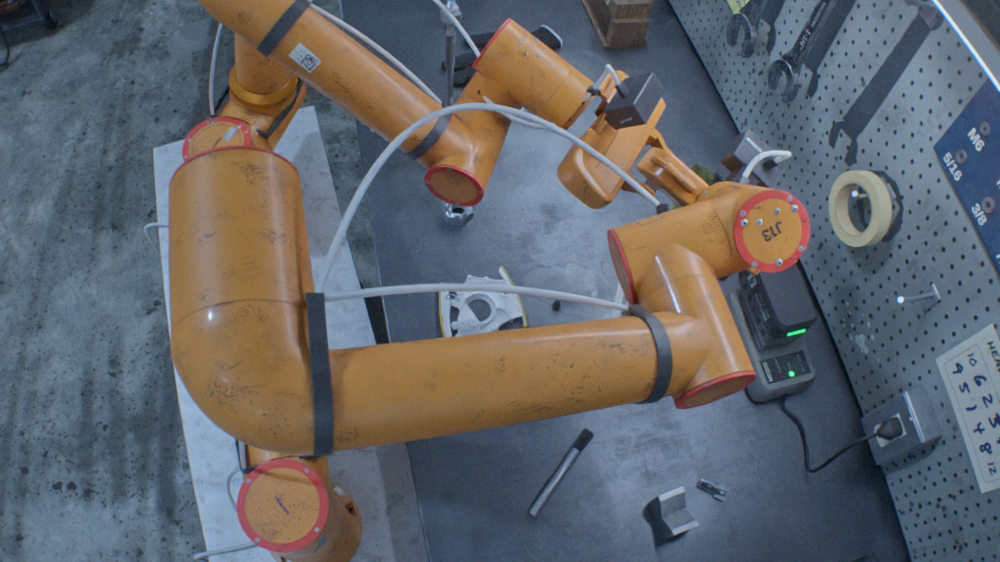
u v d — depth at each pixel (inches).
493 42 32.03
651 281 24.86
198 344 17.70
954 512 31.94
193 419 40.80
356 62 30.57
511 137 49.84
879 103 34.51
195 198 19.69
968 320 30.20
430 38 54.34
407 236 45.29
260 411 17.66
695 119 52.09
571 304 43.71
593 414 40.34
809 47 37.33
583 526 37.15
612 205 47.56
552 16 56.62
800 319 38.28
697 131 51.50
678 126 51.58
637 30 53.56
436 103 33.32
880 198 33.88
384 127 32.29
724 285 45.13
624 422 40.22
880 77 33.91
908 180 33.39
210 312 17.88
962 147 28.34
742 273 41.38
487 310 43.13
